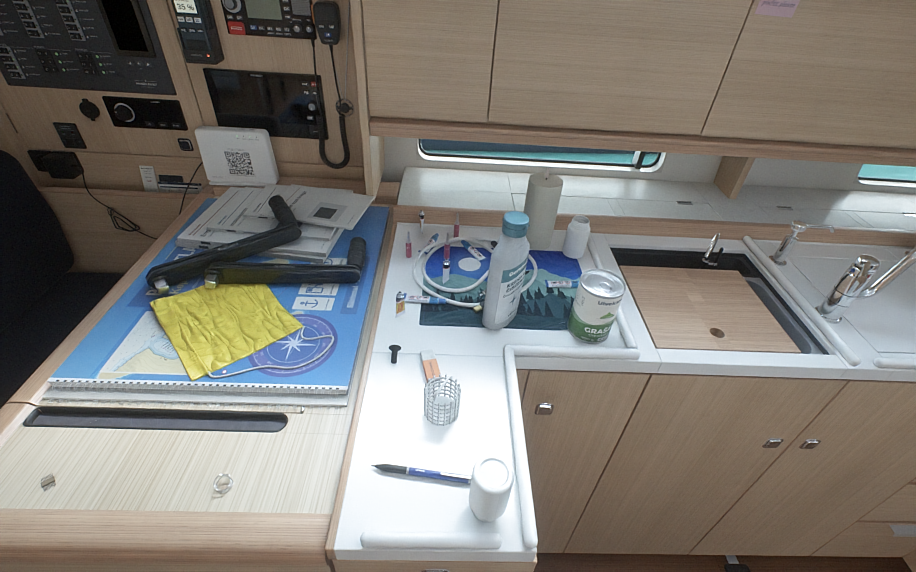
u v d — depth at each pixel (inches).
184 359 28.37
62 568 22.10
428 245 38.19
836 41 36.26
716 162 51.49
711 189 51.15
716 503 43.72
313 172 47.87
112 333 29.73
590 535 47.98
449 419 25.49
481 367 29.17
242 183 45.18
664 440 36.68
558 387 32.22
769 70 37.56
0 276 40.65
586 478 40.39
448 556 21.04
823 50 36.66
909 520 46.60
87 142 45.55
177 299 32.09
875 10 34.93
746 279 39.82
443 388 26.67
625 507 44.02
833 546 50.58
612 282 30.01
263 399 27.16
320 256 36.88
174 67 41.26
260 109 43.22
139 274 35.15
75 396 26.51
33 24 38.73
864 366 31.40
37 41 39.69
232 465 24.13
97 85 42.04
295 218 37.86
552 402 33.32
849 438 36.82
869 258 31.95
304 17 38.51
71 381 26.68
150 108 43.25
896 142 41.58
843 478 40.94
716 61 37.08
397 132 40.61
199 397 26.98
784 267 40.26
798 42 36.27
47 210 45.08
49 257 45.99
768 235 43.18
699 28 35.56
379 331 31.07
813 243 43.59
